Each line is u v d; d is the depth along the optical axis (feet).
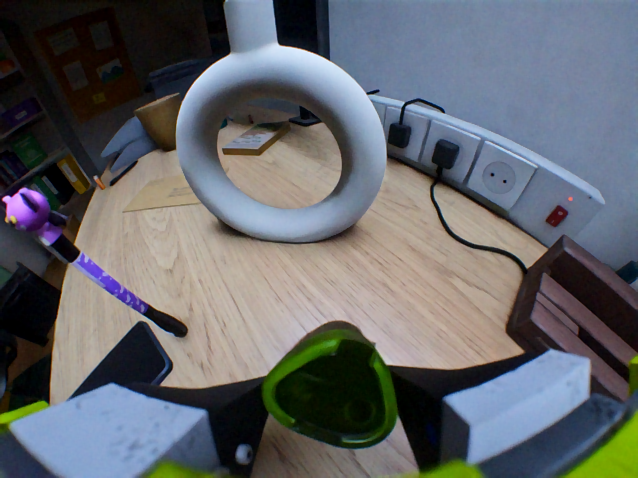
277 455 0.316
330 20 1.150
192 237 0.830
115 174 1.544
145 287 0.648
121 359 0.422
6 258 2.041
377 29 0.970
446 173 0.960
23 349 1.821
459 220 0.821
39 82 1.715
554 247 0.443
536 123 0.615
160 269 0.710
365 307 0.587
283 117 2.037
